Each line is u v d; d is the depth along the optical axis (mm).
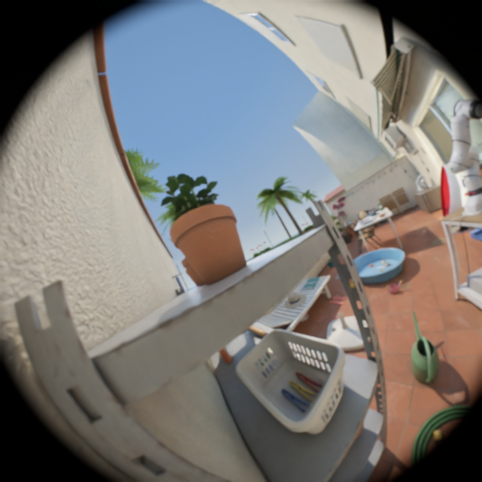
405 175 2330
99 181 131
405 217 2408
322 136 5666
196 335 52
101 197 135
